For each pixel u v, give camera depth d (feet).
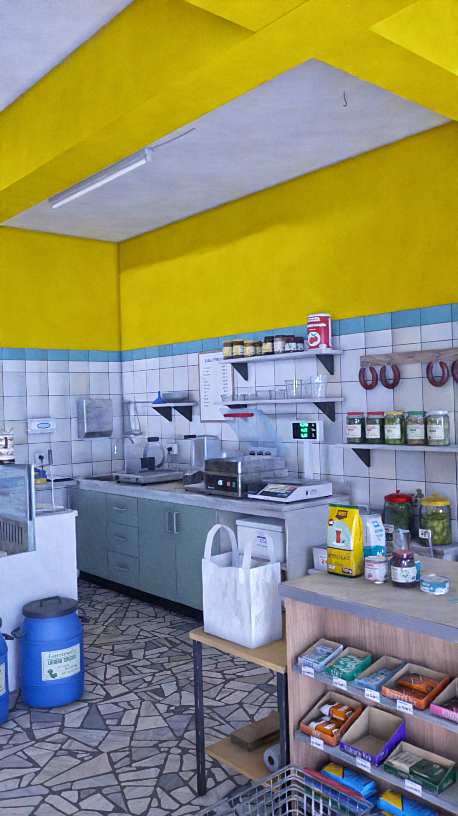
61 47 9.572
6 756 9.818
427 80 8.072
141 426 20.351
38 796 8.774
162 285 19.381
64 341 19.872
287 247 15.699
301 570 13.508
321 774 6.966
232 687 11.947
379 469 13.927
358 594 6.874
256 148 13.614
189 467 18.657
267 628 8.221
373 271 13.917
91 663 13.280
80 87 9.540
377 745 7.018
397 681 6.631
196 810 8.370
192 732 10.355
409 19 7.369
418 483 13.246
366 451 14.019
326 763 7.701
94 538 18.704
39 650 11.260
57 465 19.661
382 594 6.848
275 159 14.266
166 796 8.684
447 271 12.668
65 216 18.021
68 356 19.942
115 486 17.698
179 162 14.266
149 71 8.295
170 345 19.159
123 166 14.076
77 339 20.143
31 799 8.711
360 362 14.151
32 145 10.694
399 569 7.037
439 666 6.640
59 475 18.976
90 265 20.461
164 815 8.288
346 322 14.463
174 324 19.007
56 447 19.648
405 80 8.054
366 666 7.039
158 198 16.705
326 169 14.771
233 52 7.274
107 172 14.449
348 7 6.505
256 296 16.512
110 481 18.518
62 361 19.813
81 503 19.193
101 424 20.122
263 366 16.384
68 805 8.554
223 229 17.352
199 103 8.483
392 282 13.580
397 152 13.412
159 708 11.210
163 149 13.512
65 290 19.919
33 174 10.862
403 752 6.683
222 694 11.673
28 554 12.299
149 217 18.368
